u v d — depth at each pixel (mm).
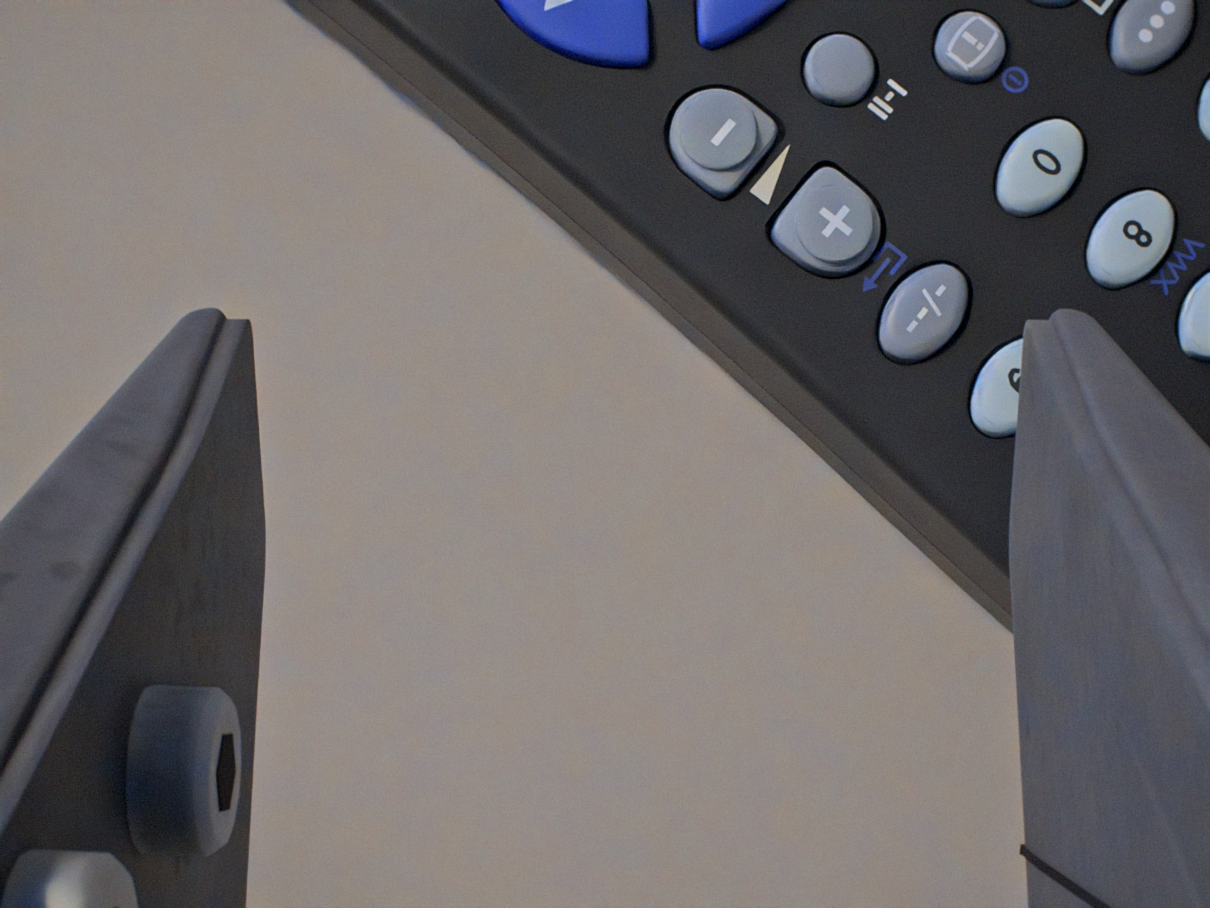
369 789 226
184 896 94
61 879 72
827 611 232
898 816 229
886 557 233
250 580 107
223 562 100
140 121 238
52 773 76
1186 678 80
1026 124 220
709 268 215
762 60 219
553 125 217
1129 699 87
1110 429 95
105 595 84
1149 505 89
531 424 234
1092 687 93
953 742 230
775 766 229
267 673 228
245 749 106
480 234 238
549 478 233
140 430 95
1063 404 98
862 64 219
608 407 235
